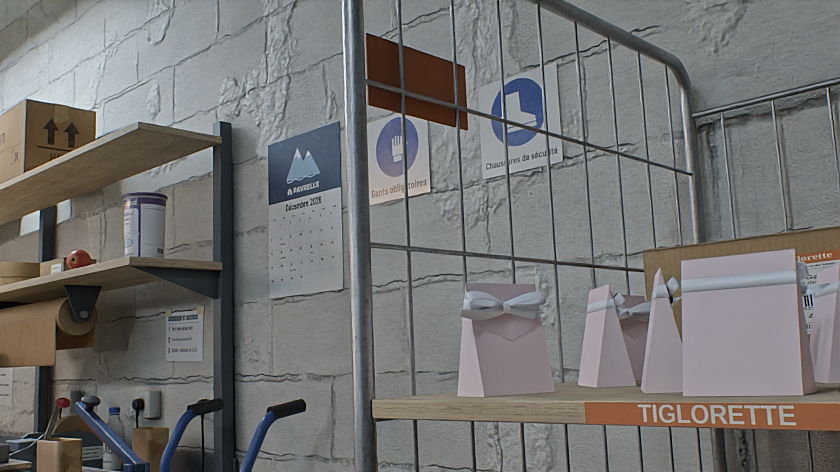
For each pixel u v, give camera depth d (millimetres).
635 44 1281
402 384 1854
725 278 632
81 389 2955
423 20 1902
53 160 2536
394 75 903
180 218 2576
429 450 1782
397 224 1907
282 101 2255
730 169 1372
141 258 2130
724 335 620
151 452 2288
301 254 2141
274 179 2249
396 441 1852
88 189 2879
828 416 506
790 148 1307
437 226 1819
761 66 1349
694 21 1438
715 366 617
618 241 1506
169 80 2696
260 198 2289
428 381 1800
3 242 3592
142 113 2805
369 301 804
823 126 1275
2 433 3429
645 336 1040
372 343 801
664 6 1480
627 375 841
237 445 2270
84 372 2949
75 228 3098
